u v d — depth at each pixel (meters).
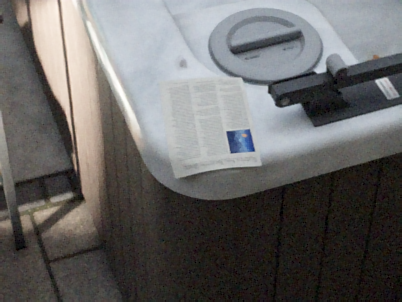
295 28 2.004
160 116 1.833
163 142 1.794
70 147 2.897
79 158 2.778
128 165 2.117
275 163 1.787
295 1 2.101
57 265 2.772
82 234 2.843
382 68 1.814
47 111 3.159
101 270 2.761
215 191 1.797
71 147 2.877
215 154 1.771
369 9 3.292
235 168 1.768
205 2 2.806
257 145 1.785
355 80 1.811
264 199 1.870
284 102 1.773
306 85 1.783
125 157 2.127
